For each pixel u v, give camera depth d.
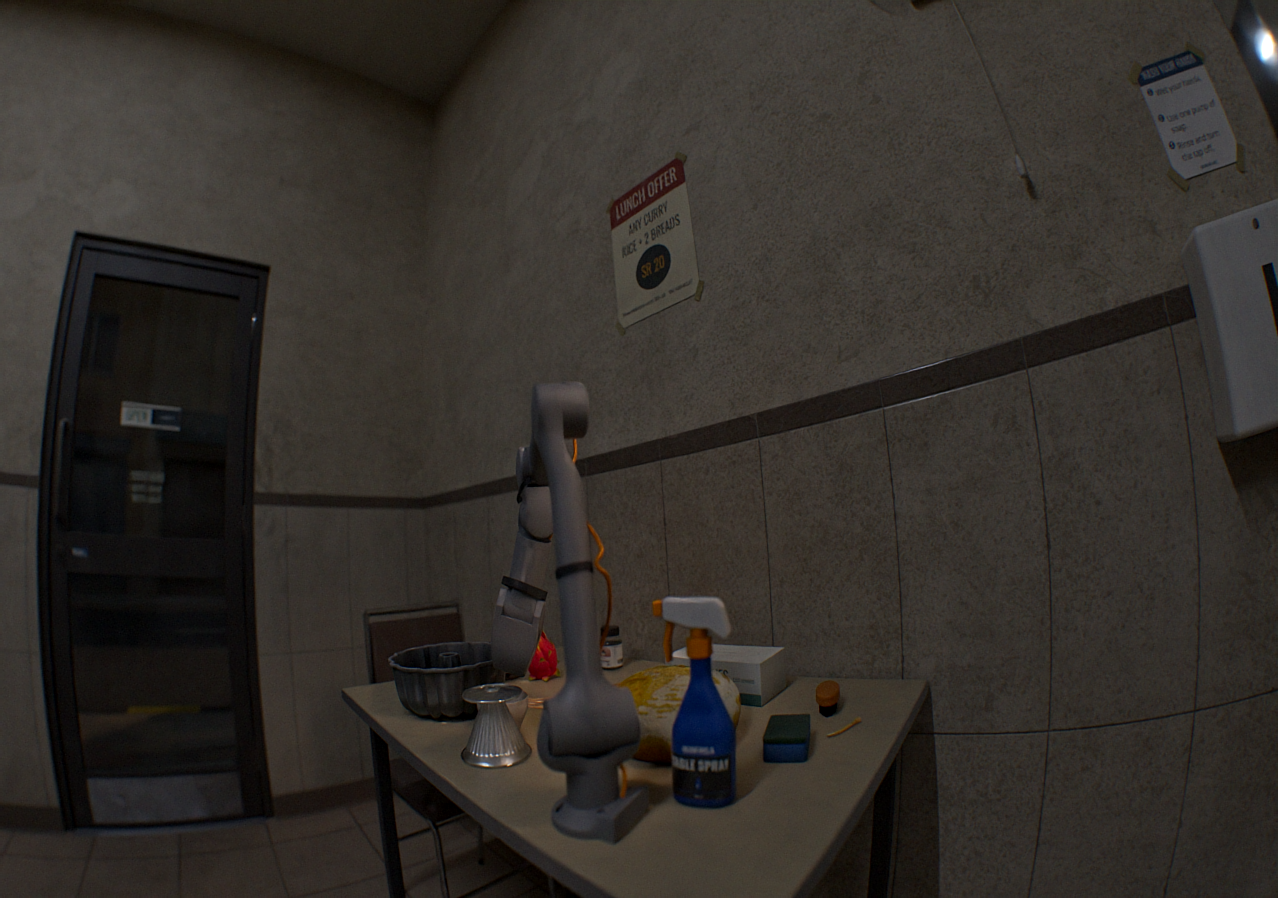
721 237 1.216
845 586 0.920
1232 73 0.267
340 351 2.294
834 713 0.726
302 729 1.869
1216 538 0.359
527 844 0.493
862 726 0.648
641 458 1.382
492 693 0.745
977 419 0.739
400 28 2.301
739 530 1.129
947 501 0.775
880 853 0.690
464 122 2.470
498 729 0.724
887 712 0.670
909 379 0.848
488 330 2.073
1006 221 0.693
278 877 1.310
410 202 2.673
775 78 1.096
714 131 1.242
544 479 0.880
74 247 1.464
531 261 1.864
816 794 0.500
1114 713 0.470
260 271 2.088
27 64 1.214
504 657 0.850
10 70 1.147
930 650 0.767
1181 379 0.431
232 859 1.335
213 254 1.912
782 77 1.080
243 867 1.309
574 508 0.634
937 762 0.717
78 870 0.903
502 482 1.912
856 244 0.941
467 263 2.275
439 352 2.435
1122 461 0.519
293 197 2.208
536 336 1.803
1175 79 0.377
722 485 1.175
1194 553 0.393
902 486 0.847
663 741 0.655
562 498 0.638
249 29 2.037
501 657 0.851
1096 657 0.518
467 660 1.120
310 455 2.124
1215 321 0.337
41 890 0.712
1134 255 0.497
